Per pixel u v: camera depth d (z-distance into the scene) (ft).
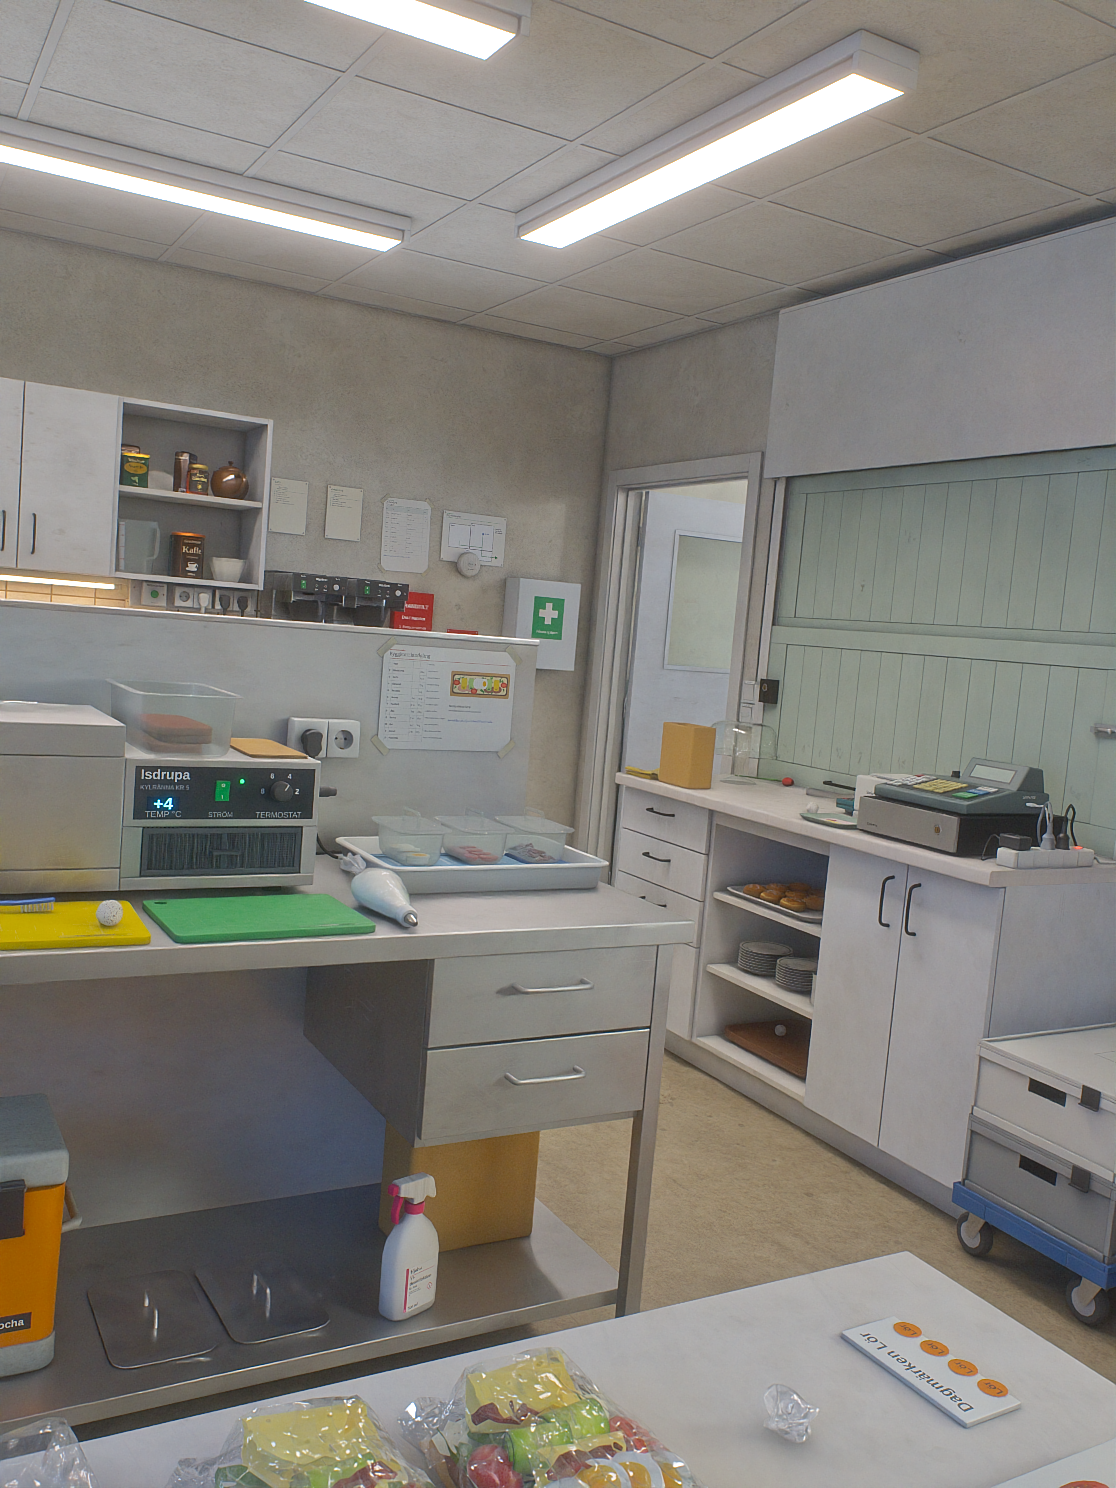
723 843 13.183
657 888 13.891
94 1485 2.145
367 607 15.800
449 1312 7.009
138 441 15.434
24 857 6.266
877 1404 2.564
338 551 16.882
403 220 12.803
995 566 12.154
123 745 6.434
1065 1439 2.500
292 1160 8.427
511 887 7.514
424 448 17.302
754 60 8.775
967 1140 9.676
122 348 15.270
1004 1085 9.414
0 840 6.203
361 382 16.762
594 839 18.802
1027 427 11.501
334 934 6.166
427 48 9.011
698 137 9.775
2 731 6.149
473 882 7.380
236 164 11.728
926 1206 10.563
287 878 6.942
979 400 12.000
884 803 10.936
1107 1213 8.627
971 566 12.413
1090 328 10.944
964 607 12.477
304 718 8.025
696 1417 2.472
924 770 12.780
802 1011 11.924
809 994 12.439
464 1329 6.939
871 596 13.614
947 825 10.307
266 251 14.535
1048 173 10.340
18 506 14.011
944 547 12.726
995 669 12.030
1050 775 11.447
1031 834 10.669
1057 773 11.382
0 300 14.570
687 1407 2.501
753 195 11.412
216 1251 7.457
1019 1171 9.274
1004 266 11.783
